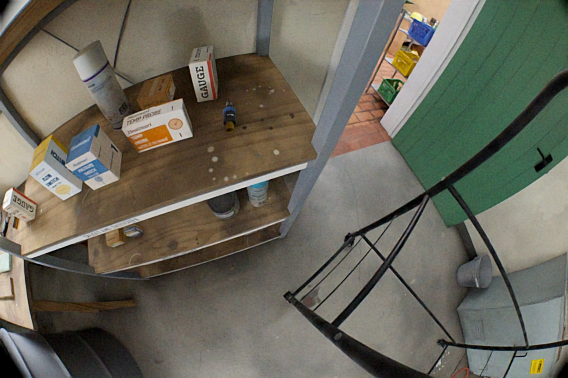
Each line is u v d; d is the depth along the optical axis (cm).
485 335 55.9
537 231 48.4
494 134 69.1
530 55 25.5
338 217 118.2
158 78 32.9
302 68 60.9
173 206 27.7
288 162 31.9
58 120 26.9
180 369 60.5
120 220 23.7
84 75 16.4
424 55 97.2
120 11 19.7
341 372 71.9
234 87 39.4
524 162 52.3
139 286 79.3
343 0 40.0
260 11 35.5
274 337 80.7
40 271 49.2
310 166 36.3
